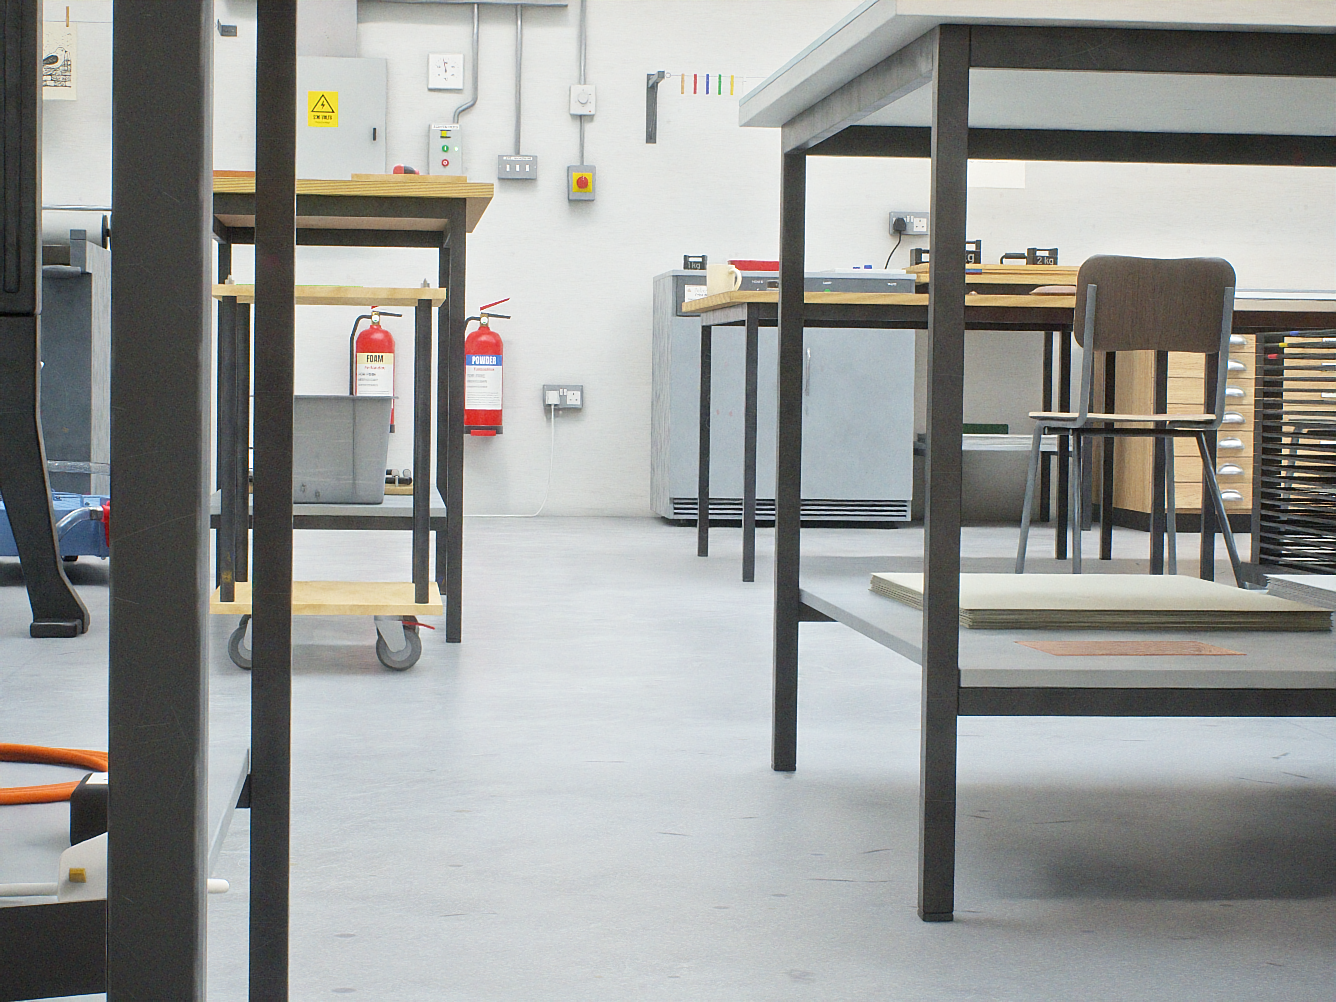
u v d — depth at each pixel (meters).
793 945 2.623
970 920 2.758
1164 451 7.511
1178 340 6.745
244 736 4.090
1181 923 2.759
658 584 7.289
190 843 0.958
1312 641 3.097
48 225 9.024
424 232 6.790
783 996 2.404
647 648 5.531
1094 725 4.371
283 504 2.208
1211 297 6.746
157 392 0.951
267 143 2.195
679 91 10.902
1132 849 3.198
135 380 0.950
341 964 2.509
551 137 10.864
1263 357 5.778
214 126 10.744
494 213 10.856
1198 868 3.077
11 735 4.063
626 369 10.928
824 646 5.627
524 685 4.828
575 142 10.873
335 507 5.564
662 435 10.434
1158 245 11.100
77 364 8.145
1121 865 3.090
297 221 6.477
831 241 10.980
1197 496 10.267
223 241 6.628
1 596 6.591
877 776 3.766
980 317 7.450
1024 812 3.465
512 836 3.227
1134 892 2.925
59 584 5.659
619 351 10.922
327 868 2.999
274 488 2.207
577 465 10.926
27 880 1.639
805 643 5.686
